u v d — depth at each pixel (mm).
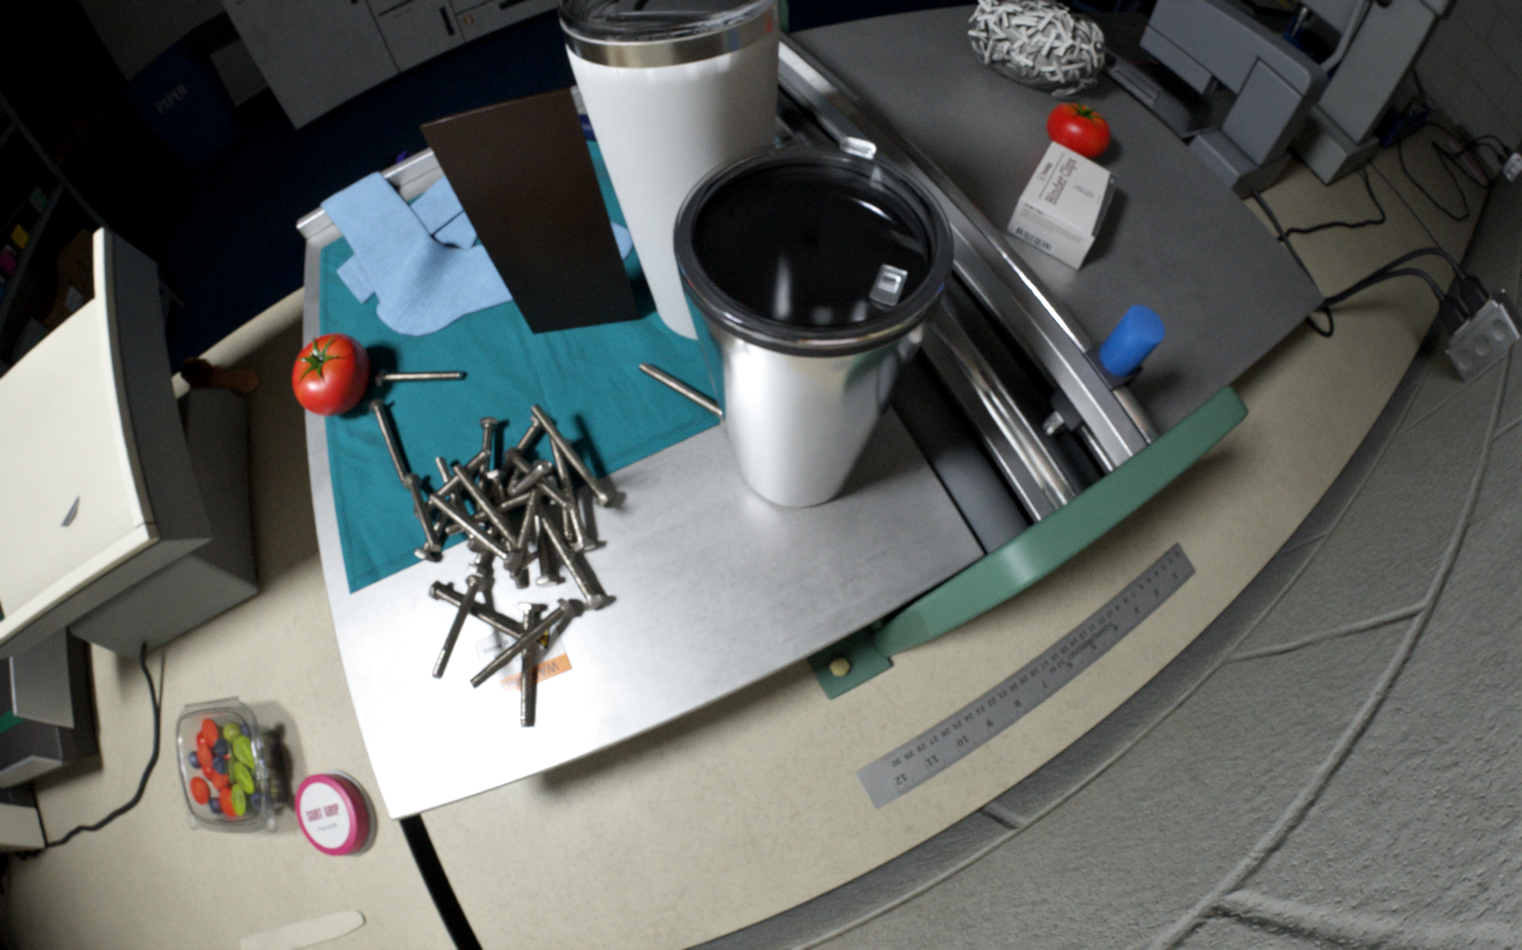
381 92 2298
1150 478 221
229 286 1788
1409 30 356
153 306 321
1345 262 561
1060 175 387
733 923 316
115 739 335
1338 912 73
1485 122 832
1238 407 233
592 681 284
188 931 252
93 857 256
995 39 469
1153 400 344
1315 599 297
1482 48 657
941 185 329
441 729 271
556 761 265
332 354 325
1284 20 1446
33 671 261
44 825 248
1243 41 447
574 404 352
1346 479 454
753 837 344
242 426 471
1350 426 452
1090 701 370
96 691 355
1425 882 51
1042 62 458
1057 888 214
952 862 319
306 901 298
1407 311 526
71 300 1072
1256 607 383
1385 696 144
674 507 323
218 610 394
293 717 372
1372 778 112
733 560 310
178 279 1862
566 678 284
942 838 374
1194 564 407
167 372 328
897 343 170
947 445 334
